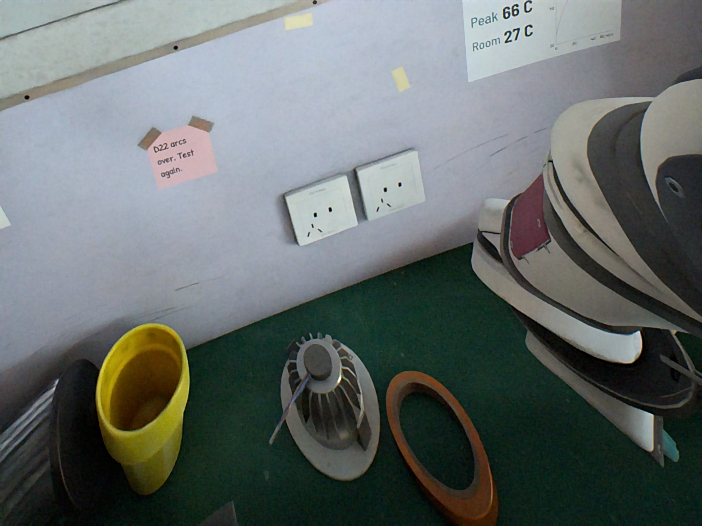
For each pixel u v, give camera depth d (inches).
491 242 12.18
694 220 3.85
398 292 26.35
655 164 4.11
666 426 21.91
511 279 11.71
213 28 12.43
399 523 20.41
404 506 20.62
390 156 25.03
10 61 11.75
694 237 3.94
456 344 23.83
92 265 23.96
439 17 23.18
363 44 22.91
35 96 12.21
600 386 13.32
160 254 24.49
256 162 23.86
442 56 23.88
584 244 6.82
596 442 21.48
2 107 12.15
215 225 24.56
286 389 23.67
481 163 26.37
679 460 21.39
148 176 23.02
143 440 20.65
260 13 12.54
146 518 22.21
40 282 23.71
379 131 24.59
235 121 22.96
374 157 25.02
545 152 26.85
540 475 20.90
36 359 24.96
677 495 20.88
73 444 21.46
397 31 23.01
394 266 27.53
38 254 23.23
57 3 11.48
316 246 26.13
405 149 25.21
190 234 24.45
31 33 11.64
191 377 25.37
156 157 22.69
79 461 21.44
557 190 6.92
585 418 21.88
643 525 20.41
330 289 27.22
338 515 20.74
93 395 23.39
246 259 25.56
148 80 21.54
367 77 23.50
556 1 23.92
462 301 25.30
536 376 22.73
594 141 5.91
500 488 20.71
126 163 22.60
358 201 25.71
